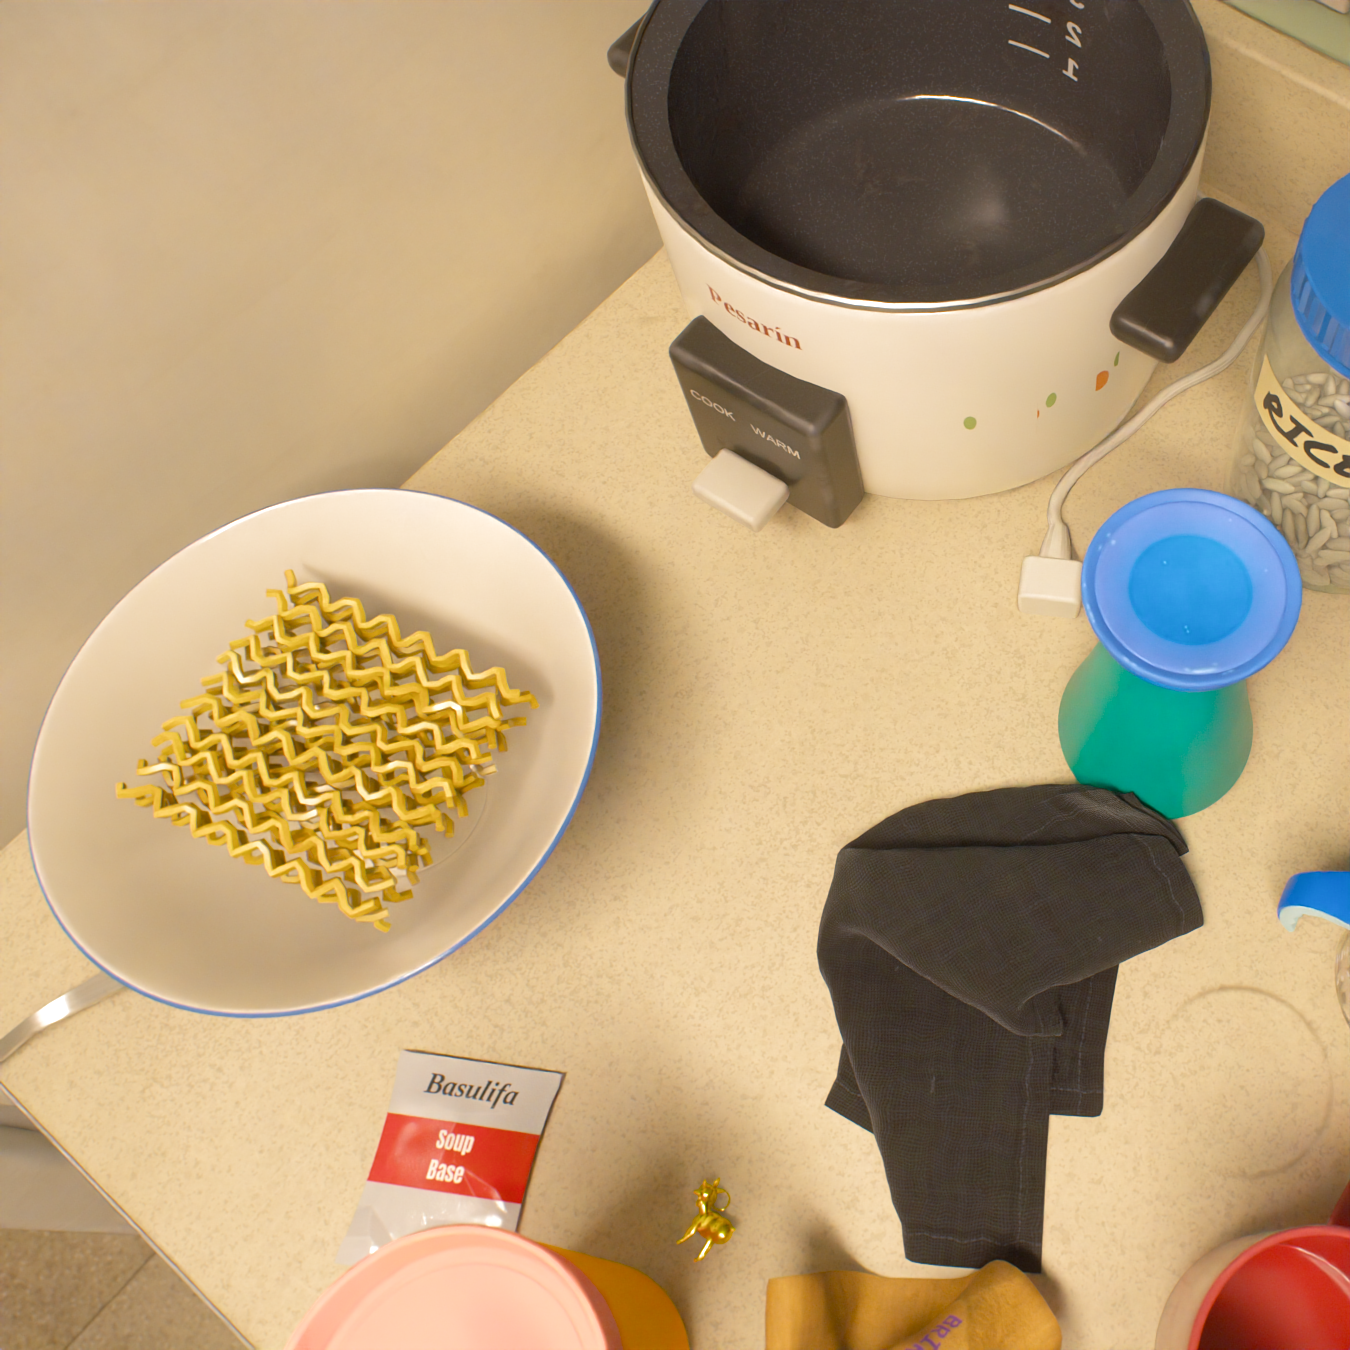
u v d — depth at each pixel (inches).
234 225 19.78
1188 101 20.43
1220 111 25.64
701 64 21.87
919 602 23.46
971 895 20.21
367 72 20.17
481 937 21.00
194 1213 19.34
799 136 24.95
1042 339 19.84
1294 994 20.70
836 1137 19.81
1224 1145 19.79
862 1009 19.95
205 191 19.11
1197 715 19.17
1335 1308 18.73
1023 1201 19.41
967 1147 19.51
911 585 23.60
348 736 19.62
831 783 22.08
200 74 18.12
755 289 19.14
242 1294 18.91
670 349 20.99
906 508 24.24
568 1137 19.79
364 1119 19.88
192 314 20.03
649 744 22.34
